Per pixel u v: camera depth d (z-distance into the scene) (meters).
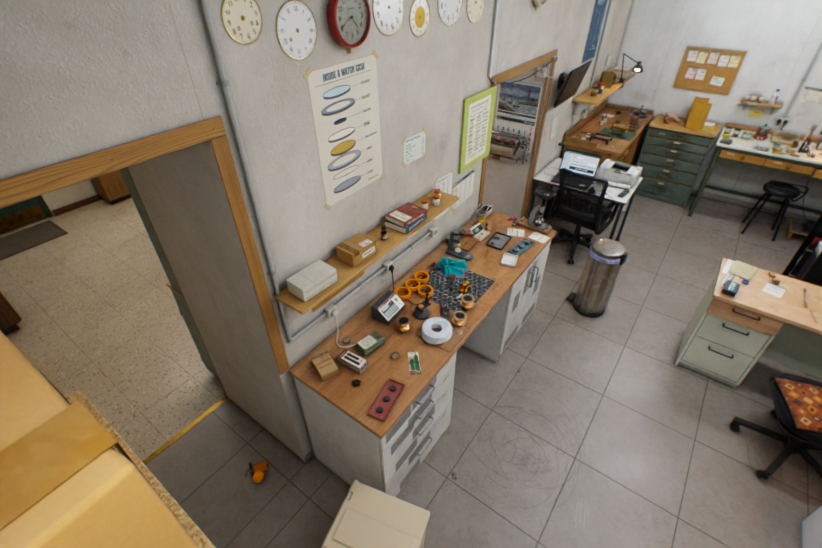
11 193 1.048
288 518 2.434
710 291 3.107
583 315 3.748
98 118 1.147
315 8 1.566
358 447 2.171
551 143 4.416
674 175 5.178
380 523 1.978
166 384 3.197
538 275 3.349
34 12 0.974
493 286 2.722
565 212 4.210
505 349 3.446
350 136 1.956
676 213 5.180
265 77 1.503
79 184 5.350
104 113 1.154
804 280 3.358
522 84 3.844
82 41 1.062
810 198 4.869
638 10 4.972
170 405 3.049
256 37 1.421
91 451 0.233
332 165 1.929
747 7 4.417
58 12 1.007
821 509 2.266
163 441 2.824
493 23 2.615
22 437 0.241
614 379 3.197
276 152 1.656
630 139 4.695
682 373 3.237
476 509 2.464
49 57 1.023
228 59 1.373
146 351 3.463
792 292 2.817
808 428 2.318
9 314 3.570
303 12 1.530
